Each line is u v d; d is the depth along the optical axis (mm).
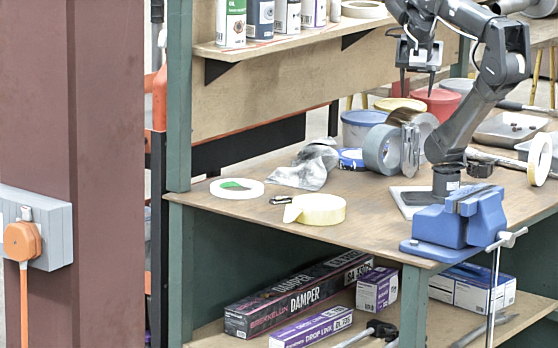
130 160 2002
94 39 1892
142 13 1958
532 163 3210
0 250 1967
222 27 3043
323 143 3281
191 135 3135
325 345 3225
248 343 3222
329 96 3546
